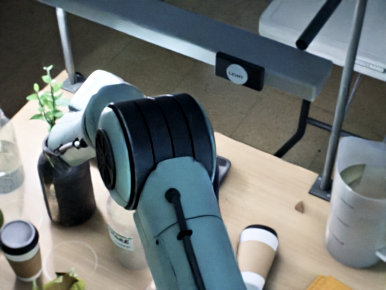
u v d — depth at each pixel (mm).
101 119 663
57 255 1198
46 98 1079
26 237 1095
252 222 1243
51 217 1238
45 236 1226
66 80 1506
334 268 1173
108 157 646
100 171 682
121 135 624
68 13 3034
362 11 998
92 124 757
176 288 586
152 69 2766
